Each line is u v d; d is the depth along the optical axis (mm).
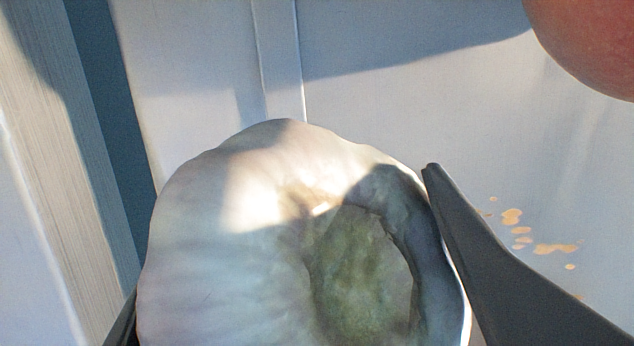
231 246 91
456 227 89
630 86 162
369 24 215
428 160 243
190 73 224
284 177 95
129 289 294
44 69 201
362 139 238
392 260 97
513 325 71
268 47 216
